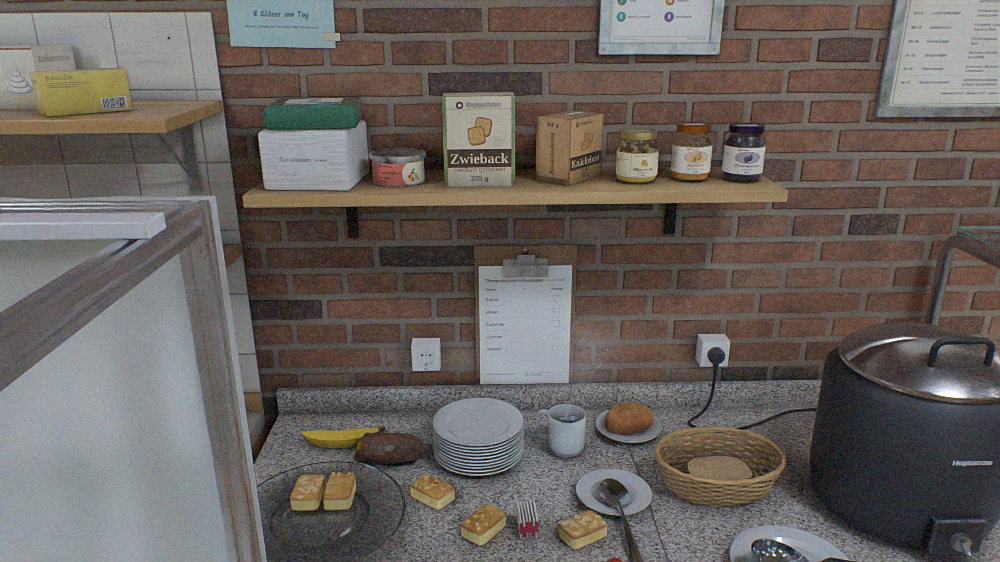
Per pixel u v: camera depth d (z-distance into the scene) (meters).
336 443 1.601
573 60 1.516
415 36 1.493
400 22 1.480
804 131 1.572
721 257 1.668
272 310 1.689
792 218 1.643
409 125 1.551
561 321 1.702
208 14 1.461
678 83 1.533
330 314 1.696
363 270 1.664
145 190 1.580
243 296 1.669
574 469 1.535
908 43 1.508
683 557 1.286
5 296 0.845
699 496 1.408
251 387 1.750
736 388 1.758
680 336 1.733
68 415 0.890
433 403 1.755
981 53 1.518
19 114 1.307
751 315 1.723
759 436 1.514
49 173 1.563
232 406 0.851
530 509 1.346
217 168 1.567
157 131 1.250
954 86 1.540
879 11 1.492
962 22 1.496
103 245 0.818
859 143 1.584
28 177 1.565
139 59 1.487
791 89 1.542
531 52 1.505
